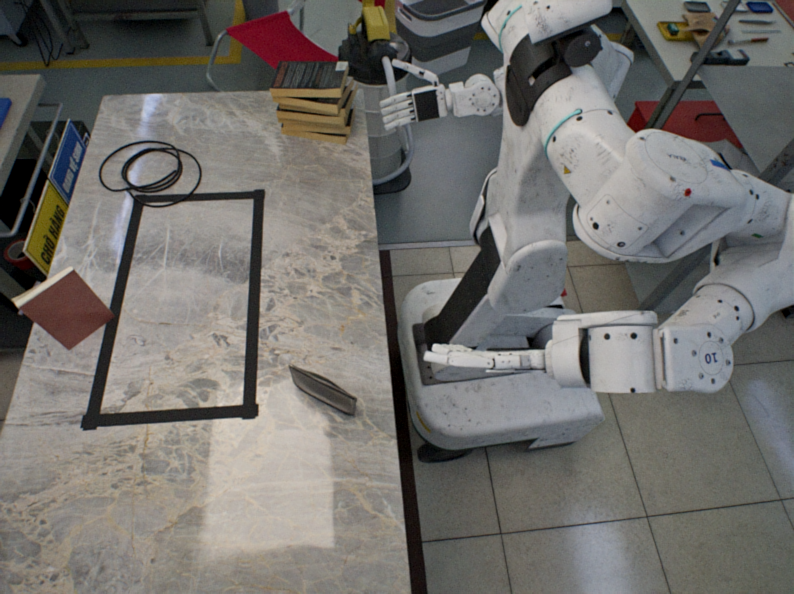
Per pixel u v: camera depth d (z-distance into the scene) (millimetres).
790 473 1755
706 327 590
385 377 1015
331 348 1041
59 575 806
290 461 921
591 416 1441
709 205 570
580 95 637
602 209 619
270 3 2863
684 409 1859
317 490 898
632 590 1543
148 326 1043
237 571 825
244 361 1016
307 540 856
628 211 593
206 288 1098
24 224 2010
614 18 3195
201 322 1055
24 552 820
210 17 2959
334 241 1181
